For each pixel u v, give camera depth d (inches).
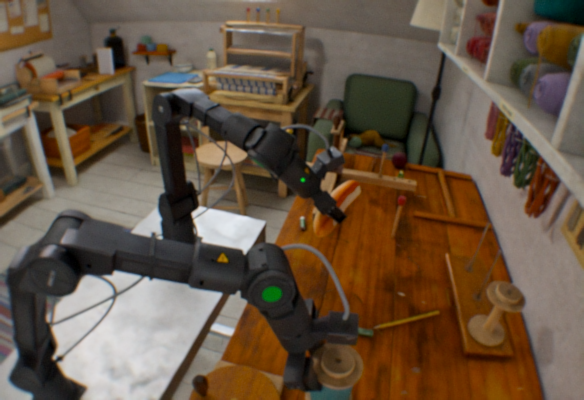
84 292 30.81
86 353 25.35
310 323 18.97
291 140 24.90
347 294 32.20
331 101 102.77
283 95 85.09
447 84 87.18
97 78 100.08
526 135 15.87
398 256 37.12
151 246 15.49
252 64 94.45
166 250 15.76
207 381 20.73
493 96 21.49
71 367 24.02
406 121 94.94
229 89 89.34
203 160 76.92
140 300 30.87
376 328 28.95
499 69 23.03
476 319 28.28
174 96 27.31
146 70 118.41
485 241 40.01
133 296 31.17
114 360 25.25
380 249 37.99
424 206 45.96
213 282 15.82
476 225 42.03
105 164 112.04
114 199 94.79
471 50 31.86
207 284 15.82
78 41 110.72
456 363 25.91
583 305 21.84
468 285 32.32
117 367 24.76
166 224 35.84
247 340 27.29
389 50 97.72
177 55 113.13
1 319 56.05
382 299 31.82
